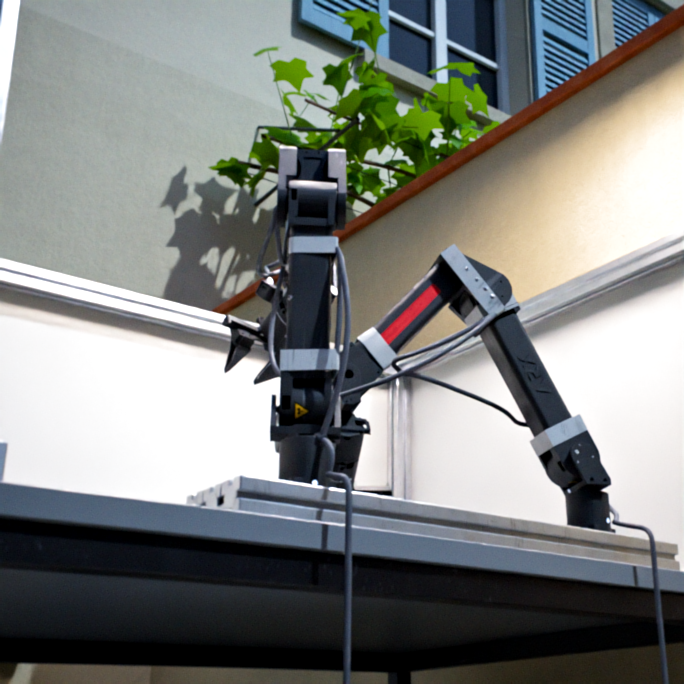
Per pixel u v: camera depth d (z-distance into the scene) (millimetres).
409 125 3905
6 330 1975
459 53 5757
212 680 3229
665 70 2278
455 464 2320
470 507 2252
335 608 1559
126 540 999
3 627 1653
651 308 1972
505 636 1980
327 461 1208
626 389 1979
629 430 1953
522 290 2490
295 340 1265
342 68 4277
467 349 2345
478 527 1292
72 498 968
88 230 3854
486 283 1528
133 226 3974
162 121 4187
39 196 3772
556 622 1782
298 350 1253
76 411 2016
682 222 2152
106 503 986
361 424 1442
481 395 2299
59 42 3998
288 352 1252
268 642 1988
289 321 1274
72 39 4036
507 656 2012
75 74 4002
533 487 2117
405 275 2879
